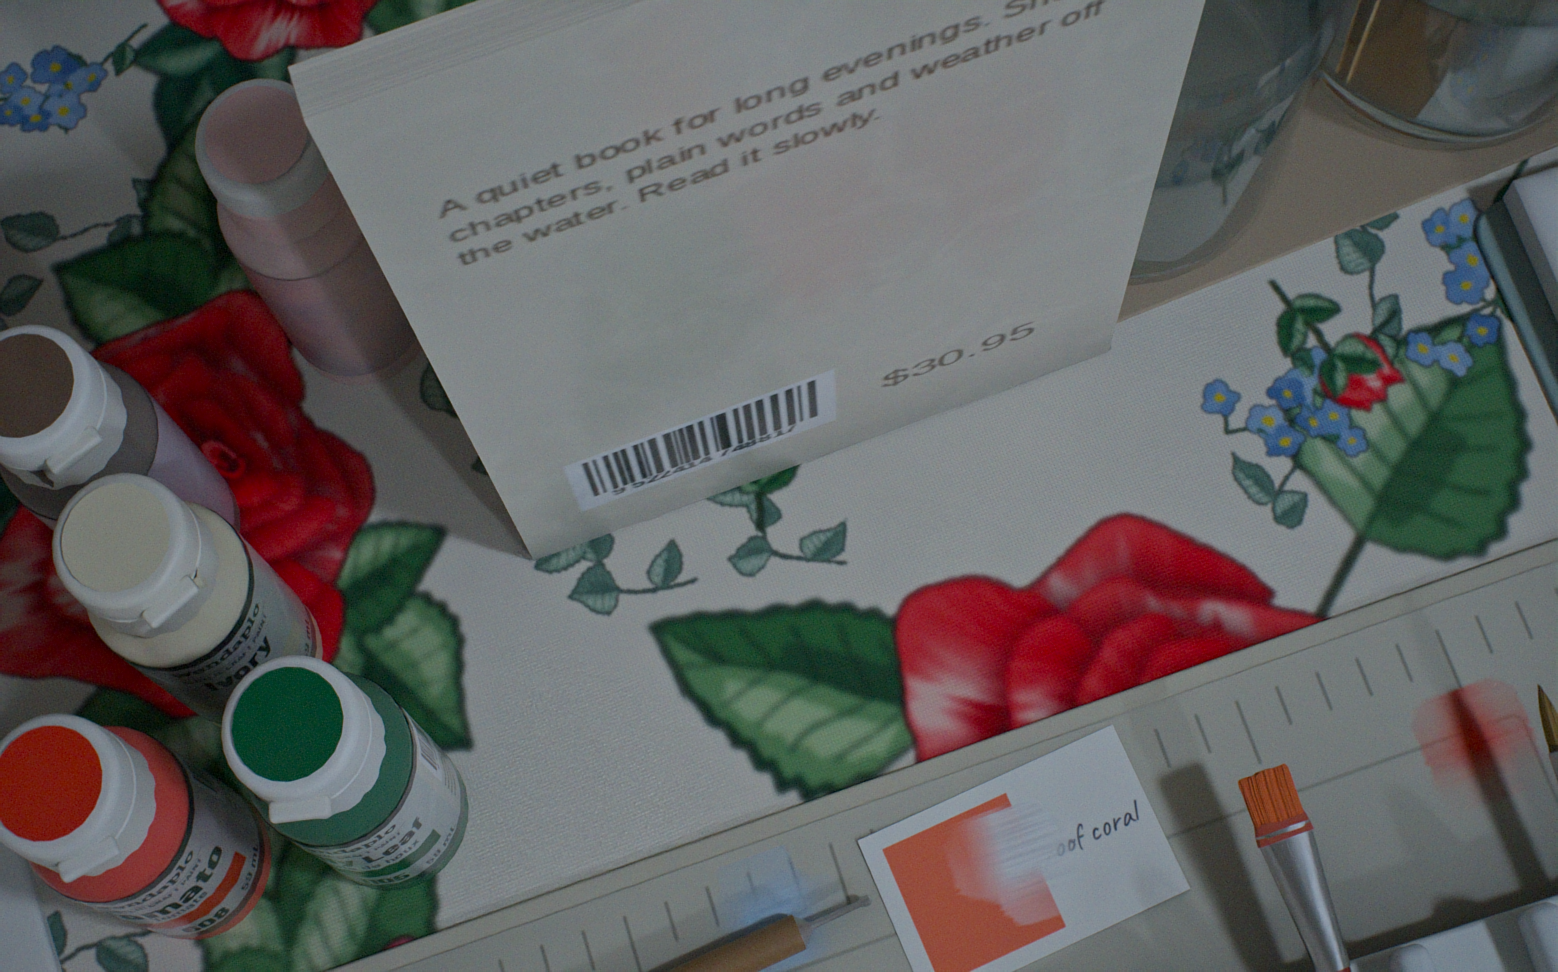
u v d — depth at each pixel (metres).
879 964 0.508
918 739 0.525
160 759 0.459
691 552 0.541
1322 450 0.540
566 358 0.435
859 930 0.510
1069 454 0.543
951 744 0.524
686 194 0.388
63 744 0.431
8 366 0.455
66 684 0.539
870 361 0.496
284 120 0.468
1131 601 0.531
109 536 0.443
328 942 0.518
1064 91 0.403
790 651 0.532
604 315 0.422
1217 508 0.537
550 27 0.325
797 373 0.487
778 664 0.532
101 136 0.582
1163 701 0.522
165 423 0.493
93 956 0.520
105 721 0.536
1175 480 0.540
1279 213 0.557
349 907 0.520
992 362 0.526
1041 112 0.408
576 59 0.333
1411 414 0.541
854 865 0.515
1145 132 0.433
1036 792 0.517
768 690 0.530
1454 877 0.507
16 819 0.428
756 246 0.418
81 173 0.579
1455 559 0.530
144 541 0.442
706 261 0.416
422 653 0.537
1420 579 0.529
